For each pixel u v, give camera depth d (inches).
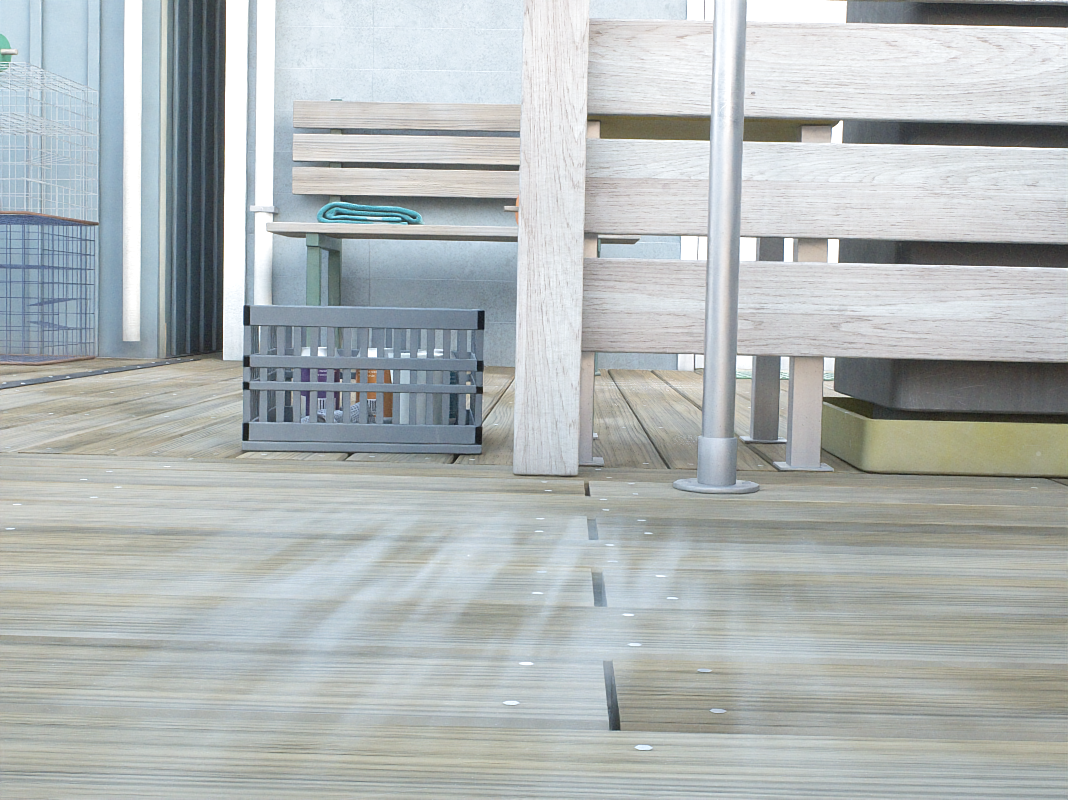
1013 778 25.41
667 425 100.73
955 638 36.27
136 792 23.73
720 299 64.55
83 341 193.76
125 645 33.71
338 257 188.88
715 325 64.68
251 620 36.62
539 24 67.78
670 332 71.69
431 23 189.40
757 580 43.65
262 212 188.02
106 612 37.15
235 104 189.57
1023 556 49.08
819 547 50.10
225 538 49.29
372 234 173.23
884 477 71.84
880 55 70.57
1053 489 68.29
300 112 186.81
